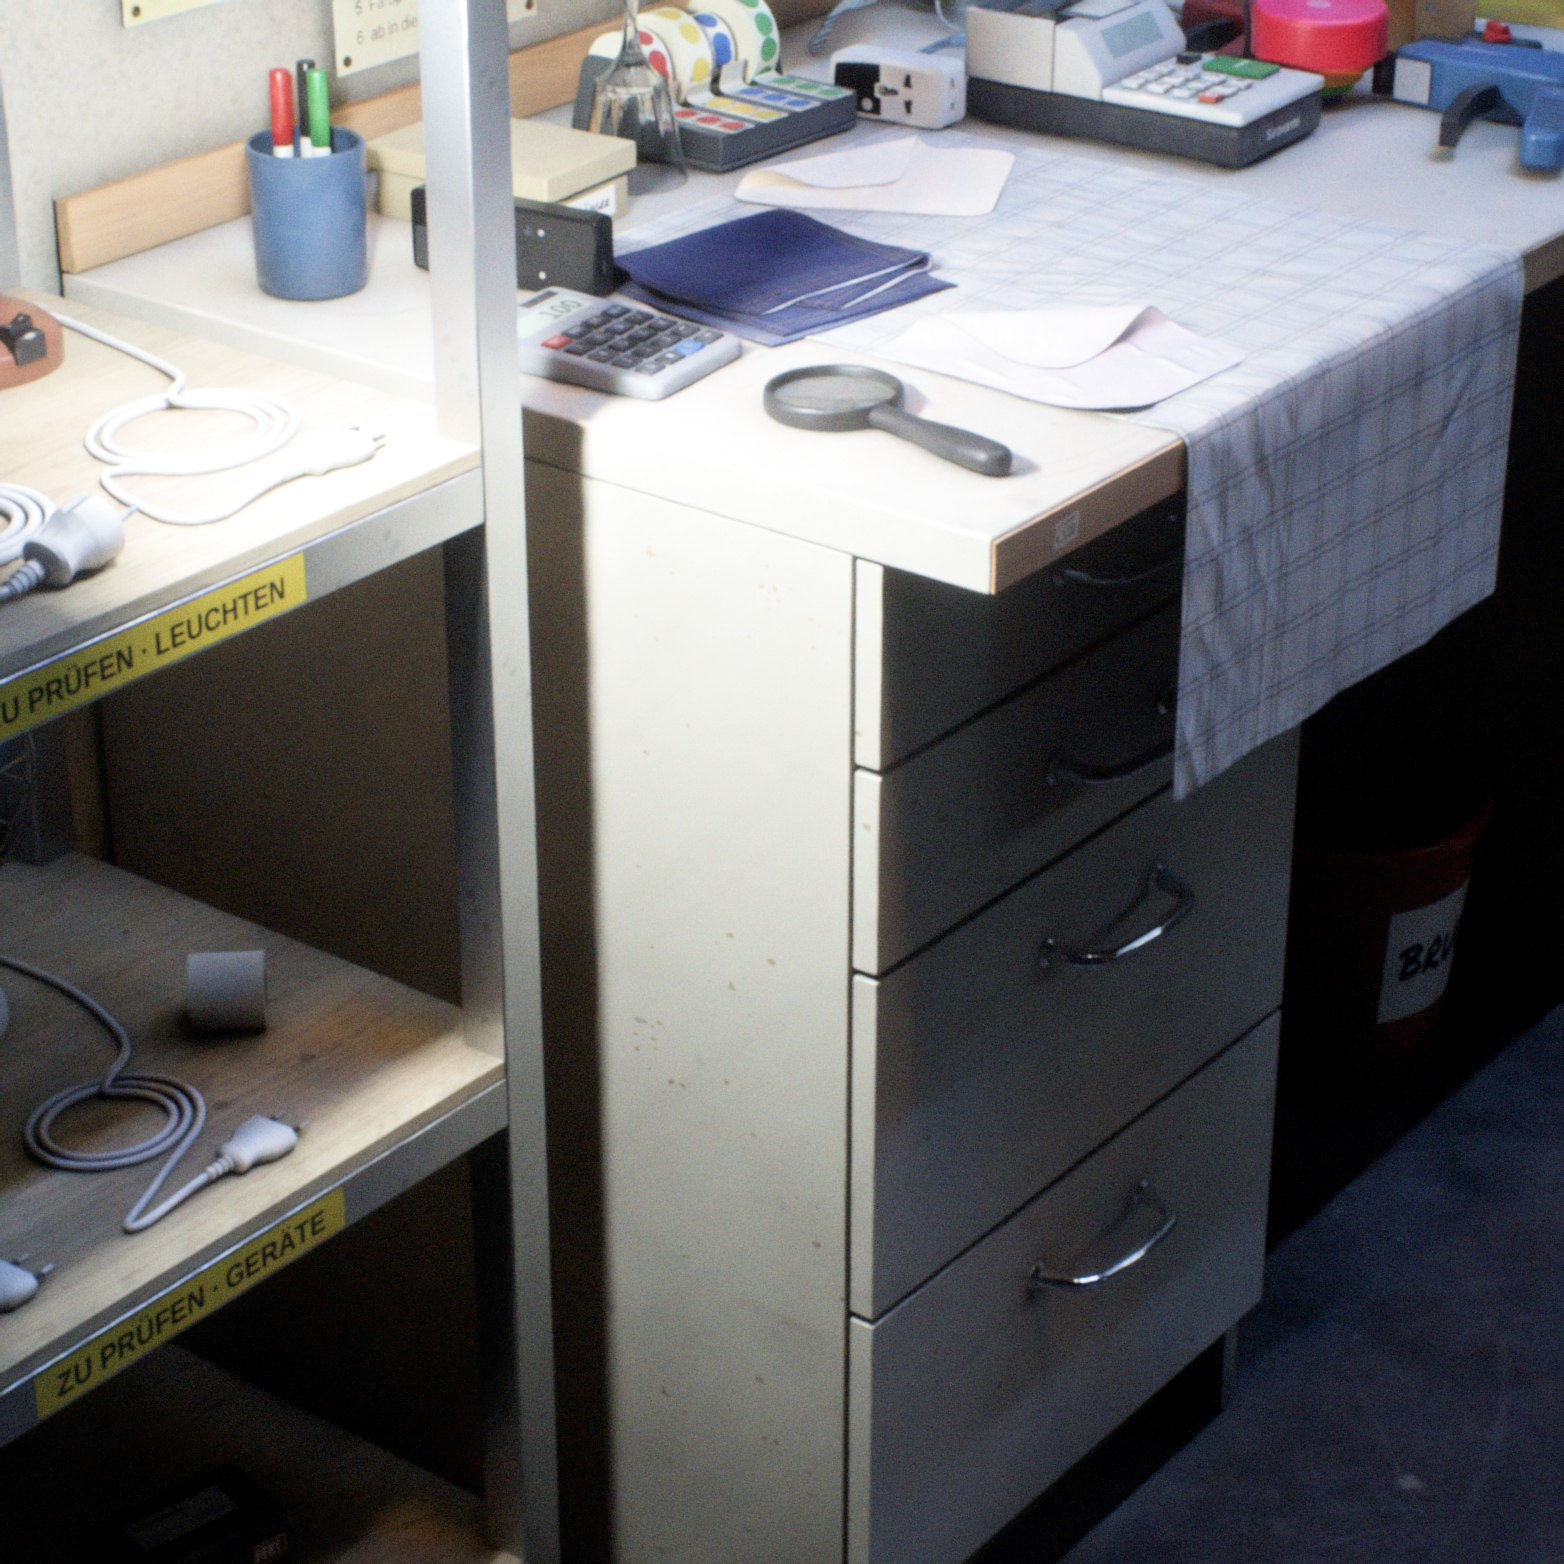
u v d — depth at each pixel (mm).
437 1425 2614
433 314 2068
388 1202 2557
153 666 1917
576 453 2187
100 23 2399
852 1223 2281
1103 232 2483
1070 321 2274
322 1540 2451
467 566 2124
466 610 2138
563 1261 2463
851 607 2098
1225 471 2193
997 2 2701
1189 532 2177
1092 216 2512
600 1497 2530
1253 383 2221
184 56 2466
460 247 2036
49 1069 2254
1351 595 2376
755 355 2274
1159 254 2442
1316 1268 2982
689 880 2258
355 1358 2646
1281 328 2314
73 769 2567
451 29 1982
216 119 2506
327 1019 2307
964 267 2418
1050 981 2366
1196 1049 2563
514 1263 2328
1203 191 2563
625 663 2225
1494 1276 2971
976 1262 2390
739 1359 2389
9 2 2333
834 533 2085
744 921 2241
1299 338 2297
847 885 2177
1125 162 2628
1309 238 2470
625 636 2216
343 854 2452
